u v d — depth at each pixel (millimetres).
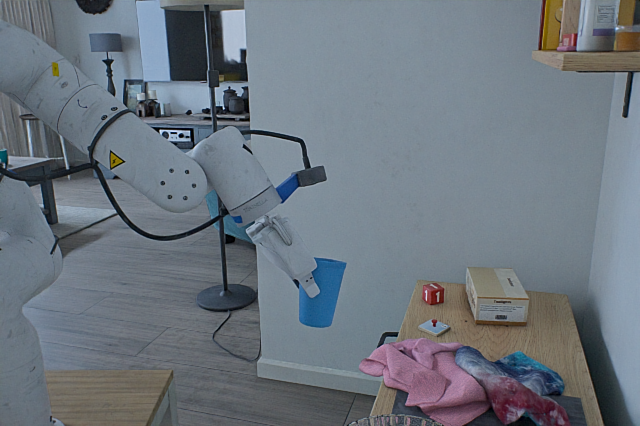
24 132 5199
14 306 754
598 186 1532
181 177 709
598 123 1490
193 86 5199
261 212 785
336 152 1723
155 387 996
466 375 1091
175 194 709
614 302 1281
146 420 907
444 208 1672
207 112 4891
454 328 1388
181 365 2102
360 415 1800
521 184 1590
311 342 1934
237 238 3512
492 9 1490
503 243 1650
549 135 1533
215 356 2160
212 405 1862
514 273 1523
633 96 1239
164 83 5277
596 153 1512
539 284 1652
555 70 1486
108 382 1013
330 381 1938
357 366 1907
